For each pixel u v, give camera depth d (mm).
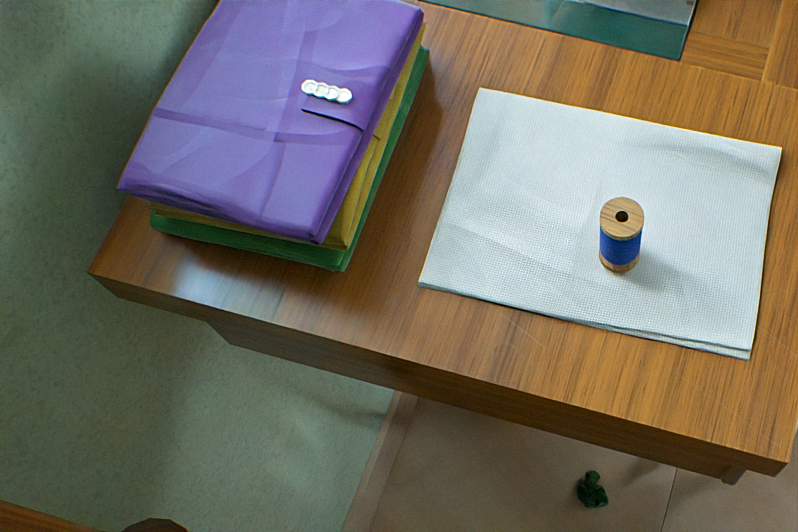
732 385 435
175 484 668
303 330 444
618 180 477
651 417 429
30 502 512
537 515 1183
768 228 469
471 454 1214
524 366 438
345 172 427
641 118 494
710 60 510
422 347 441
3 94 418
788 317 449
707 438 425
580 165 480
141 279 453
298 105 429
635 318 446
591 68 507
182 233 452
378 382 568
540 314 449
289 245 448
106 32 473
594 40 515
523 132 488
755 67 509
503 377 436
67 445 531
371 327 445
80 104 468
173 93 432
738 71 507
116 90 493
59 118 456
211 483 724
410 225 467
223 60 440
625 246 427
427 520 1179
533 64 508
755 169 477
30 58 428
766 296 454
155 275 454
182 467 671
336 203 422
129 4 485
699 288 453
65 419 523
